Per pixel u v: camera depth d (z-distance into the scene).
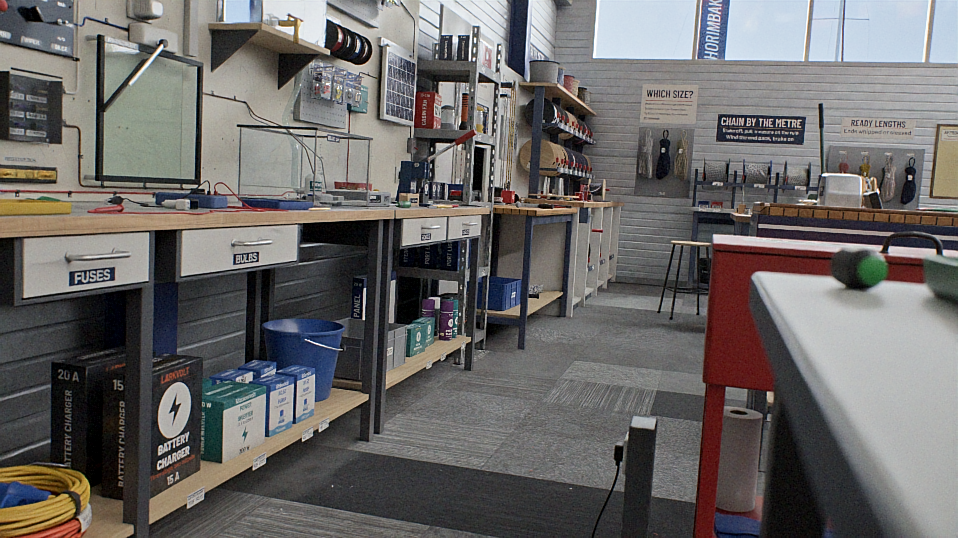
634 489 1.905
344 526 2.245
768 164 8.707
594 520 2.388
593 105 9.150
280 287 3.702
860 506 0.164
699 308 7.305
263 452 2.278
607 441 3.167
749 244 1.637
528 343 5.127
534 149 6.963
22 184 1.895
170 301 2.693
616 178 9.142
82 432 1.929
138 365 1.730
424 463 2.794
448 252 4.421
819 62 8.479
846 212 2.766
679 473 2.844
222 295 3.269
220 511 2.297
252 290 3.073
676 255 9.026
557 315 6.362
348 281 4.402
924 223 2.704
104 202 2.122
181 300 3.010
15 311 2.285
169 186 2.408
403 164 3.645
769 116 8.650
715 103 8.794
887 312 0.415
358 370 3.154
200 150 2.458
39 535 1.576
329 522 2.266
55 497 1.616
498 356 4.671
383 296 3.037
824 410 0.220
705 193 8.892
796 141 8.596
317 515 2.308
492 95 6.081
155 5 2.193
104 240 1.562
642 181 9.037
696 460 2.998
